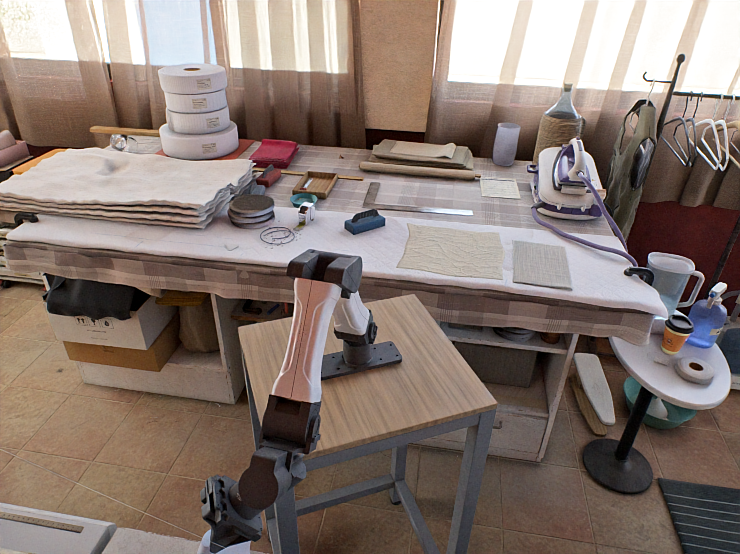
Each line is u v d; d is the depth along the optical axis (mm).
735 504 1887
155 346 2079
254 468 703
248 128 2586
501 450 2024
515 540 1768
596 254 1616
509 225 1823
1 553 915
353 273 847
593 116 2324
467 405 1091
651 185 2391
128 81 2551
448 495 1908
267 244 1631
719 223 2523
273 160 2228
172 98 2238
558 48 2197
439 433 1086
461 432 2008
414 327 1312
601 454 2040
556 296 1426
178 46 2443
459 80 2296
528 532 1793
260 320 2097
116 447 2063
